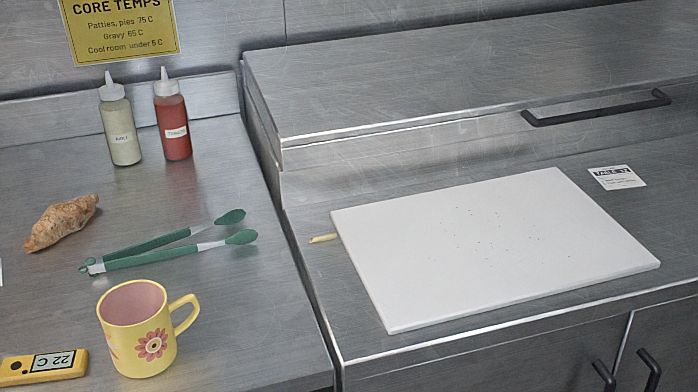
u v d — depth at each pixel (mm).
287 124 1162
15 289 1036
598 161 1316
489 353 1001
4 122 1368
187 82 1436
